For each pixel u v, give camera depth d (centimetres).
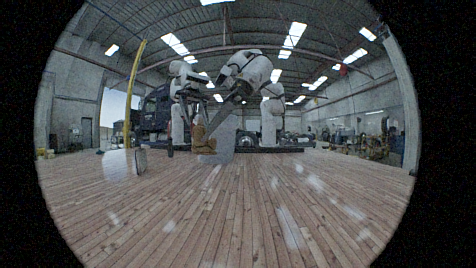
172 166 40.0
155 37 539.5
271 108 70.5
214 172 36.2
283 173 32.7
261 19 459.4
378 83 322.4
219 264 6.4
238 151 71.5
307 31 452.7
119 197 14.0
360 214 6.5
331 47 505.7
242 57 34.3
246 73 29.2
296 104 2285.1
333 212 10.4
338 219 8.5
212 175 33.4
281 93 64.2
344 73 251.5
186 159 52.6
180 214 14.5
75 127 251.8
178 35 591.2
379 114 389.8
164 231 10.1
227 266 6.2
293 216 13.0
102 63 404.4
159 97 495.1
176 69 59.6
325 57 267.9
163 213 13.9
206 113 37.3
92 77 358.5
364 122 608.5
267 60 30.0
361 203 8.4
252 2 327.1
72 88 216.2
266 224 12.5
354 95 712.6
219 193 22.6
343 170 25.1
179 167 39.5
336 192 15.4
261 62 29.6
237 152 71.5
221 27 559.1
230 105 27.6
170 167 38.6
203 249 8.4
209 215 15.1
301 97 1836.5
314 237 7.6
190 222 13.0
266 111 72.1
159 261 5.3
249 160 52.3
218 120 27.8
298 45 647.5
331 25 293.8
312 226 9.6
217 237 10.5
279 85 63.8
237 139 465.3
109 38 321.3
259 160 51.6
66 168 11.5
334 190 16.4
